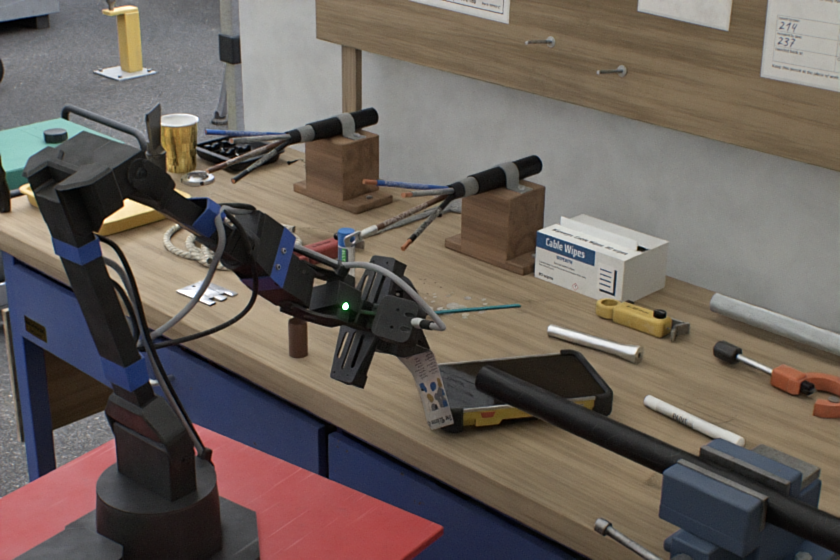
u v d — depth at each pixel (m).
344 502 1.509
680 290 2.053
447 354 1.841
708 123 1.946
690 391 1.751
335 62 2.617
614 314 1.934
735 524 1.280
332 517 1.481
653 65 1.985
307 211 2.351
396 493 1.736
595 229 2.040
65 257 1.228
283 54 2.722
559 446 1.617
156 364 1.358
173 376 2.047
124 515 1.340
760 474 1.325
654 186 2.156
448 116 2.440
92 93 6.330
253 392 1.913
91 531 1.354
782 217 2.005
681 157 2.103
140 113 6.035
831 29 1.769
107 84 6.481
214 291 2.018
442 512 1.680
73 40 7.306
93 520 1.453
